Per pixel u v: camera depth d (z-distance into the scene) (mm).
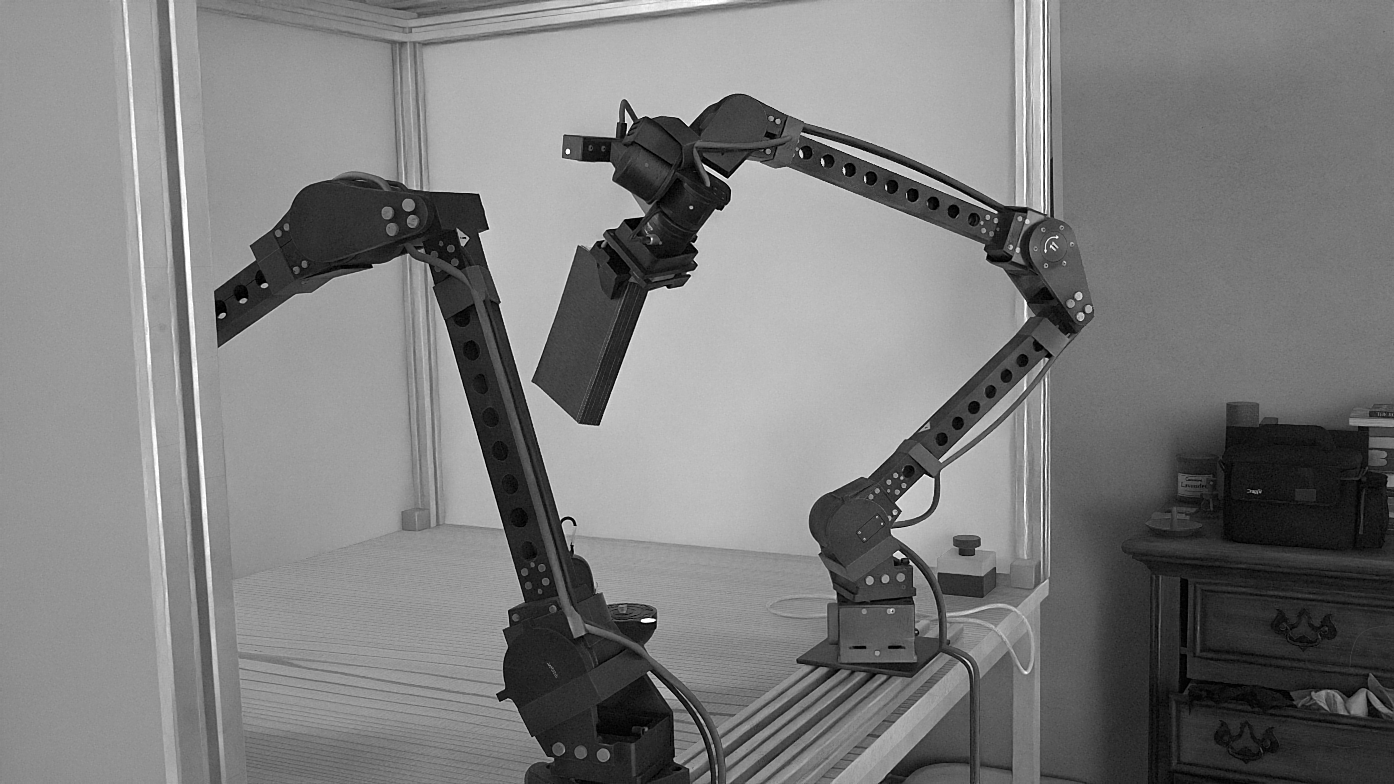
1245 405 2580
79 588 607
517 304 2431
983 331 2041
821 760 1306
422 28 2424
